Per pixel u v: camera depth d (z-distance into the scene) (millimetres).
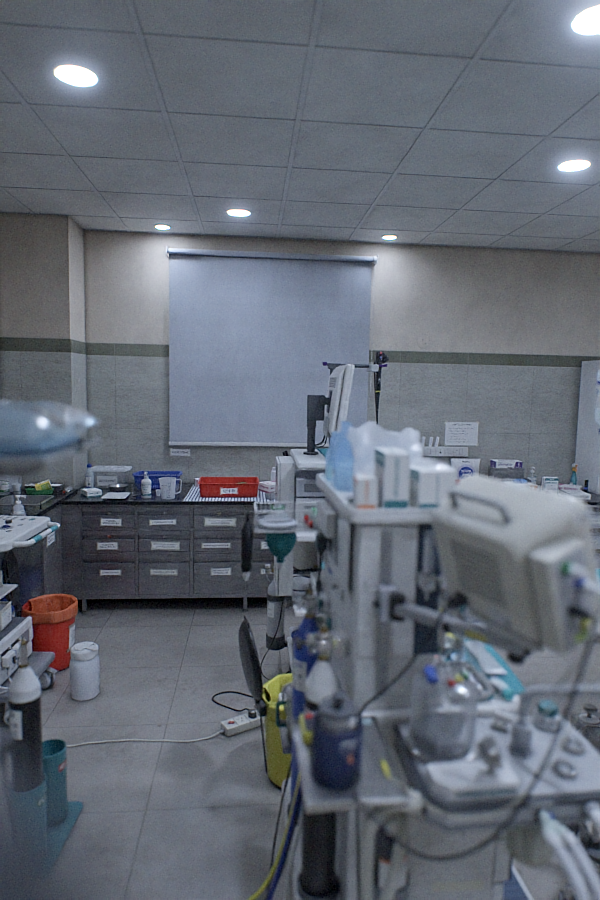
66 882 98
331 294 4895
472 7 1849
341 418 2836
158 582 4309
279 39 2047
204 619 4233
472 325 5101
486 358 5137
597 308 5189
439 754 1356
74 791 2434
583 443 5103
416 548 1517
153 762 2633
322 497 3018
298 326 4898
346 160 3149
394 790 1255
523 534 1066
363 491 1492
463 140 2858
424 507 1509
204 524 4295
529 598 1082
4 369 4384
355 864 1608
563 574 1028
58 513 4124
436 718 1448
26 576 3838
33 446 1055
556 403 5240
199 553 4315
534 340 5166
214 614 4328
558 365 5205
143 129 2809
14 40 2081
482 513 1175
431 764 1312
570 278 5138
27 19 1957
